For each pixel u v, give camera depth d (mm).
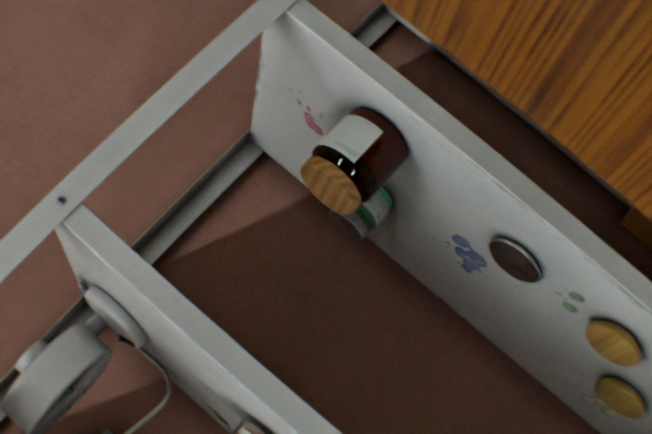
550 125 240
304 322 1473
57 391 1095
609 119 221
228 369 980
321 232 1531
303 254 1514
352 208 1161
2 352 1390
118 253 1010
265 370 985
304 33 1158
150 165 1534
